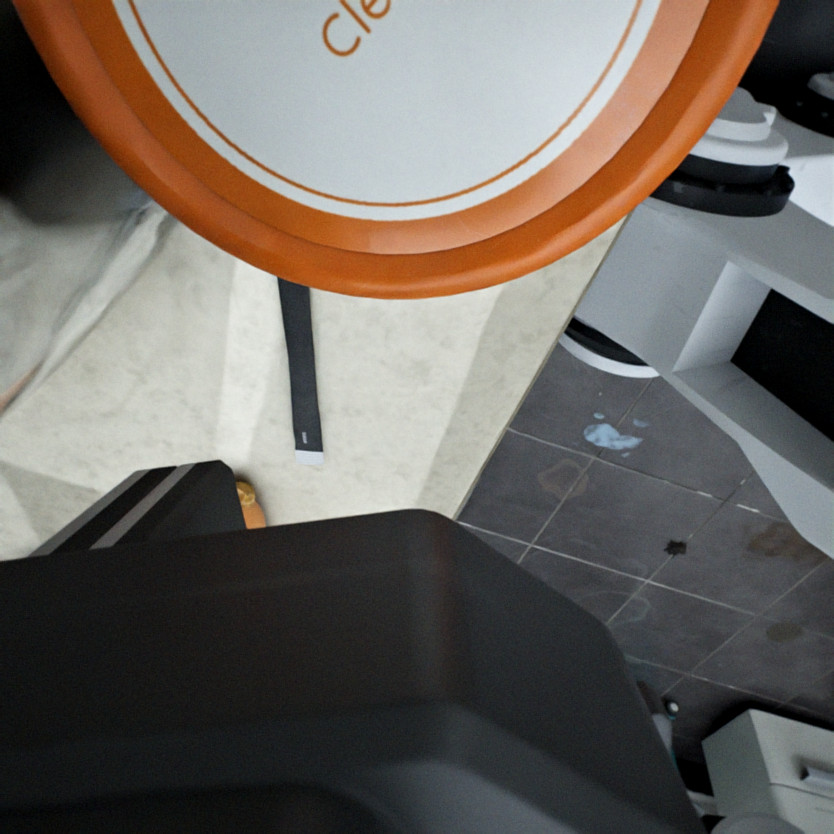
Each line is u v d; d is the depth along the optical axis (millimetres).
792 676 1773
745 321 449
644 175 111
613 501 1442
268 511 312
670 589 1604
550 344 240
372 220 122
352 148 114
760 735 1759
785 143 443
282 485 300
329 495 301
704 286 416
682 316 435
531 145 111
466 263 125
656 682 1858
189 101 112
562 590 1649
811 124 653
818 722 1898
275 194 121
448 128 111
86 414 285
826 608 1588
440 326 240
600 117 107
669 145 107
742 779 1758
